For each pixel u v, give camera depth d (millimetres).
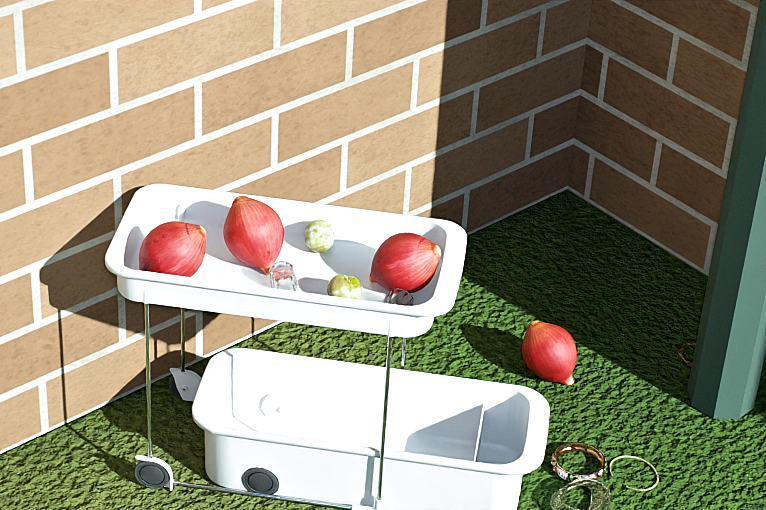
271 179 2449
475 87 2643
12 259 2212
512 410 2365
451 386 2362
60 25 2095
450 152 2675
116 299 2361
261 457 2278
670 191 2743
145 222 2272
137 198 2248
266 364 2386
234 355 2374
